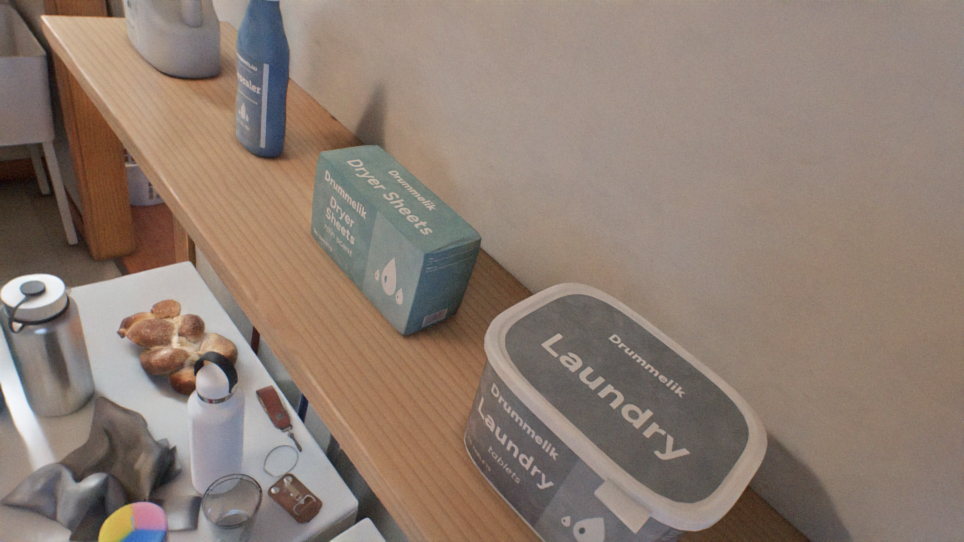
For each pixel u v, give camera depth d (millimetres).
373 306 549
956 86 338
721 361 495
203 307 1162
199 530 838
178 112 721
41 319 795
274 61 622
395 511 416
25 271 2315
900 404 404
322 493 932
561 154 558
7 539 764
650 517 334
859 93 373
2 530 770
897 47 353
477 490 428
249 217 600
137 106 706
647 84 476
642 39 469
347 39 760
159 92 746
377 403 464
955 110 342
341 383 469
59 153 2492
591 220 554
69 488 760
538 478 387
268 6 603
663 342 444
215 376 754
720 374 499
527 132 582
